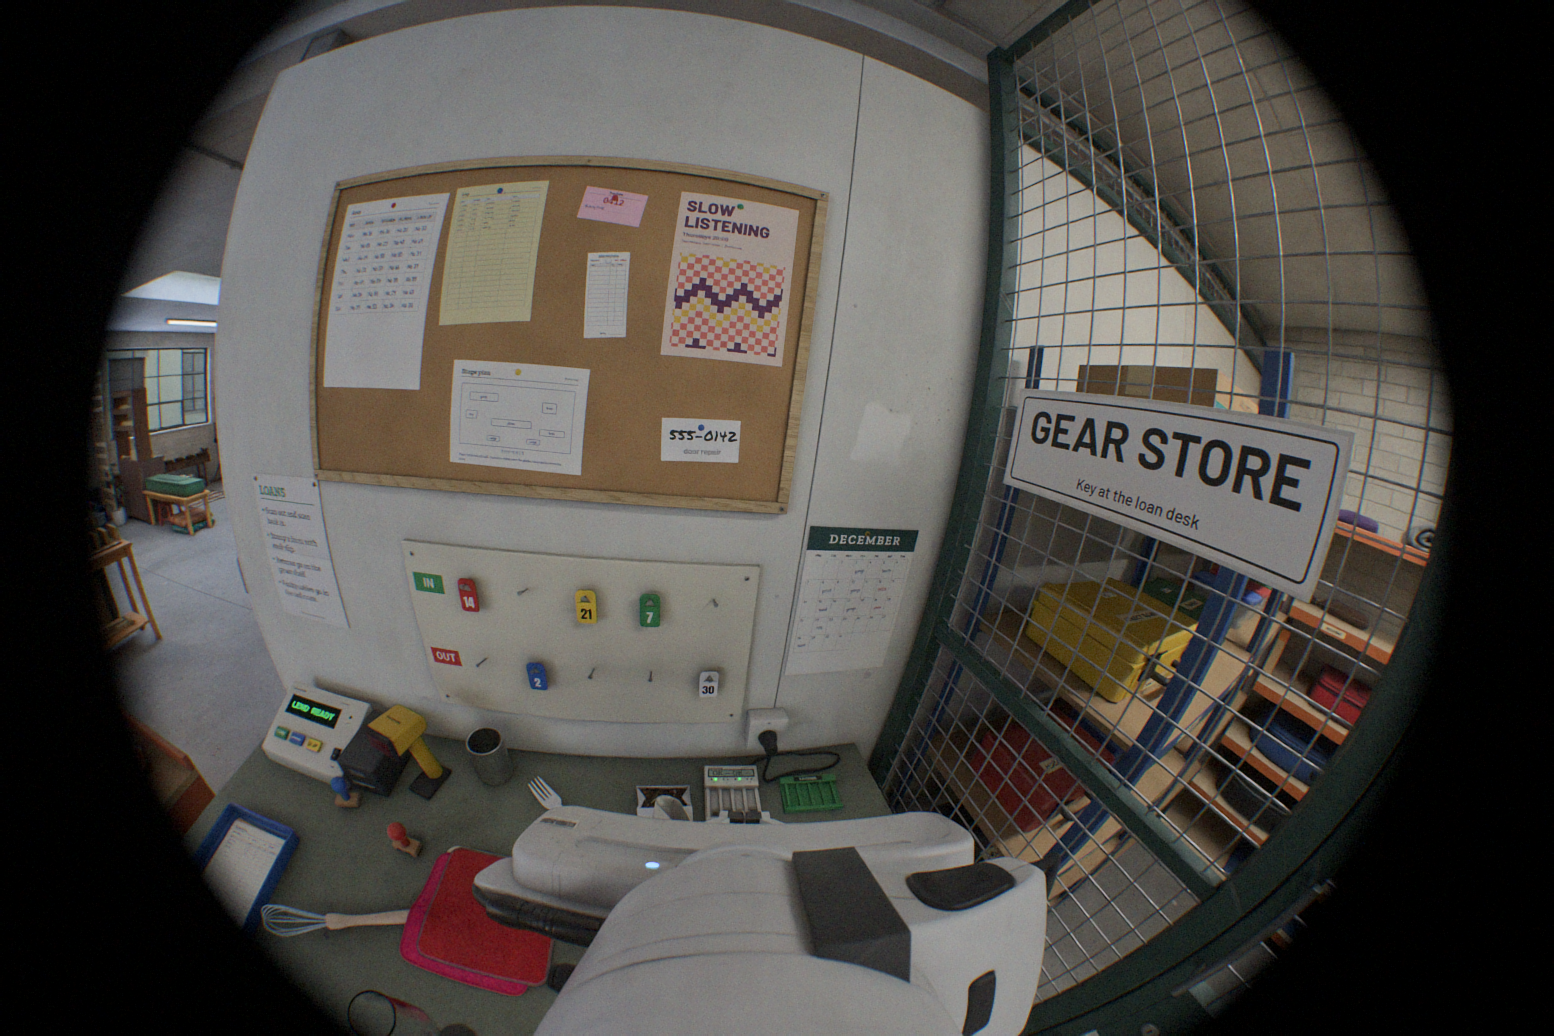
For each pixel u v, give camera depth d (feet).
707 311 1.641
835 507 2.072
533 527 1.738
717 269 1.598
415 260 1.229
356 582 1.531
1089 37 1.068
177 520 4.515
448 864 1.096
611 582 1.856
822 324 1.808
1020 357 2.112
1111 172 1.919
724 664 2.127
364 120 0.882
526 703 1.918
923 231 1.781
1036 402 1.606
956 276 1.888
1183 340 2.545
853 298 1.805
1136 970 0.446
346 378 1.261
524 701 1.912
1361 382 1.671
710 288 1.615
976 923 0.176
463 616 1.708
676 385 1.701
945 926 0.172
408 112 0.967
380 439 1.394
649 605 1.933
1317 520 0.463
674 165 1.404
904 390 1.991
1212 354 2.763
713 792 2.033
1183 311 2.465
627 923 0.175
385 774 1.319
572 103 1.223
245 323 0.952
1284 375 0.663
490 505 1.658
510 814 1.549
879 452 2.049
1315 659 2.184
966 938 0.167
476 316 1.394
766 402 1.813
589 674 1.959
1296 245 1.480
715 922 0.164
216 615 3.505
